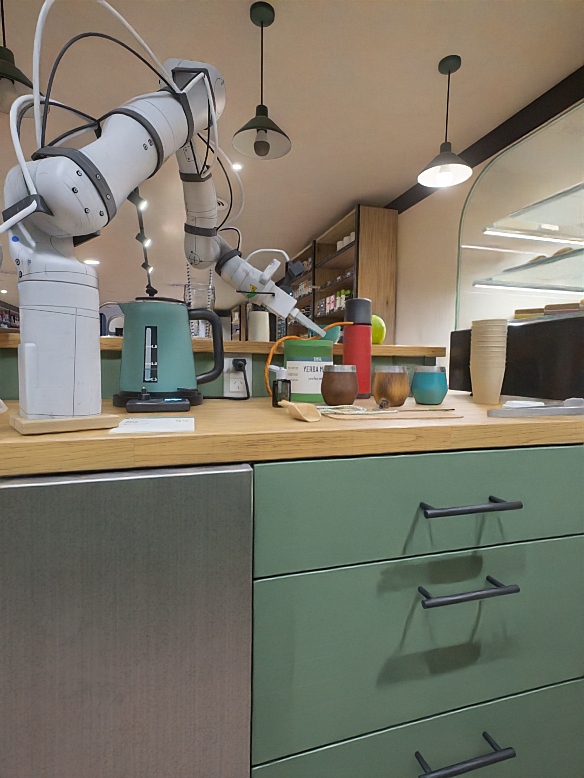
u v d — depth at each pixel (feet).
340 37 5.489
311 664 2.007
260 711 1.944
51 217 1.745
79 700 1.633
